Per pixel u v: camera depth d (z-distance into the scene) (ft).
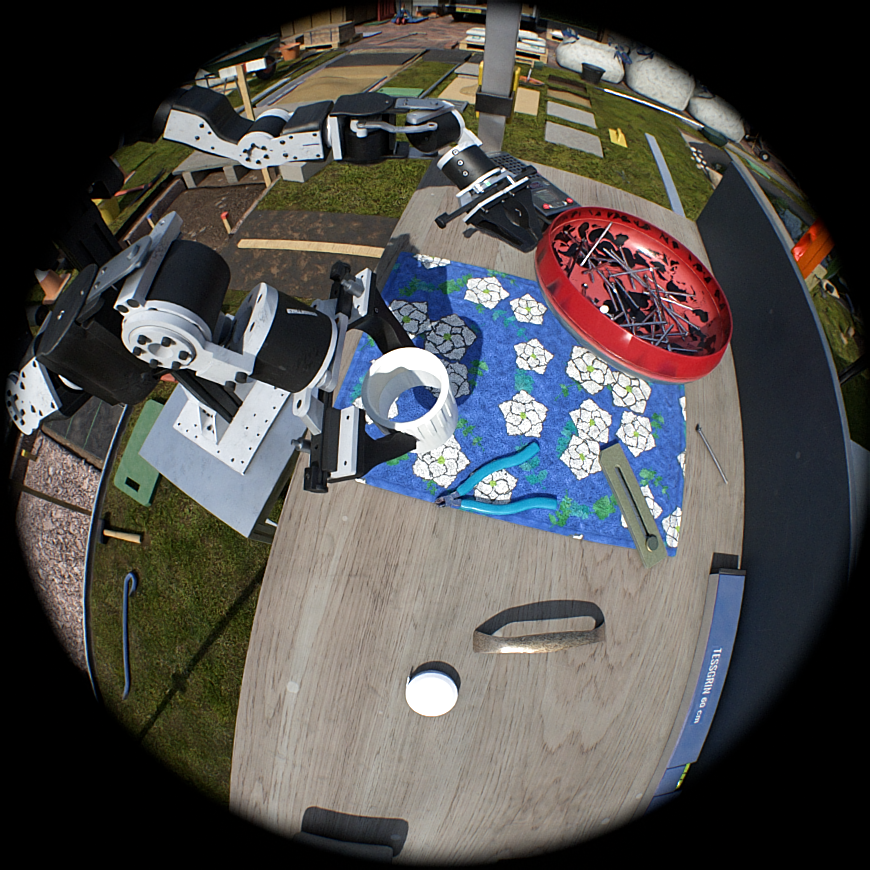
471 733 1.041
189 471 2.512
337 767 0.957
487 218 1.287
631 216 1.597
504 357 1.533
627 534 1.303
